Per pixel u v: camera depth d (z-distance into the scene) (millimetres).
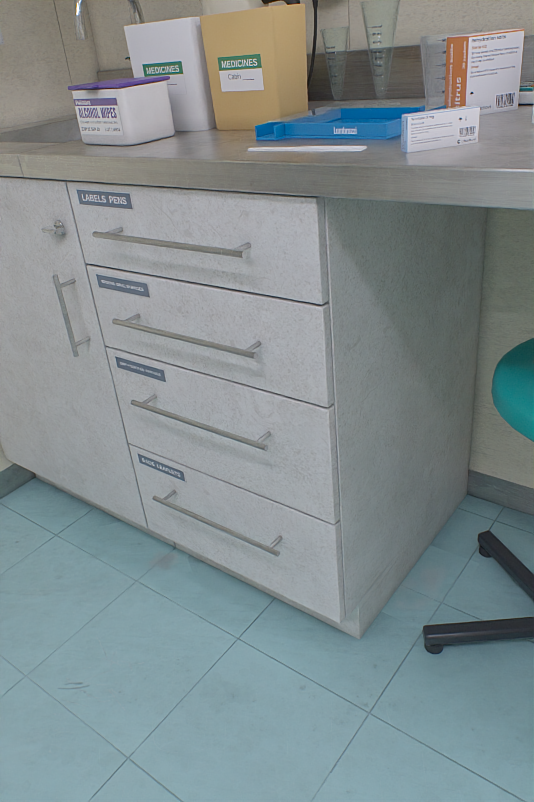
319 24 1313
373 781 1030
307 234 838
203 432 1167
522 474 1494
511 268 1297
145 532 1609
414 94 1244
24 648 1331
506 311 1343
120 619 1373
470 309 1324
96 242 1110
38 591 1469
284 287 901
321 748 1086
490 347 1401
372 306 985
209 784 1052
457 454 1475
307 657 1245
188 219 955
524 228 1247
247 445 1107
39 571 1525
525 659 1194
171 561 1510
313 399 963
